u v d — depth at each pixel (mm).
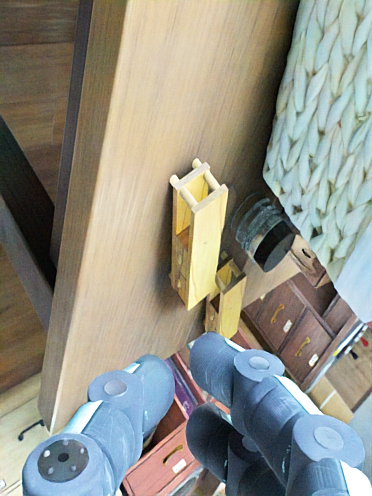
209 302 503
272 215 429
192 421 211
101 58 249
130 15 226
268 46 319
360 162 309
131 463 190
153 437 2269
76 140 290
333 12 281
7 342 1622
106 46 244
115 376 198
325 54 301
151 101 271
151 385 200
